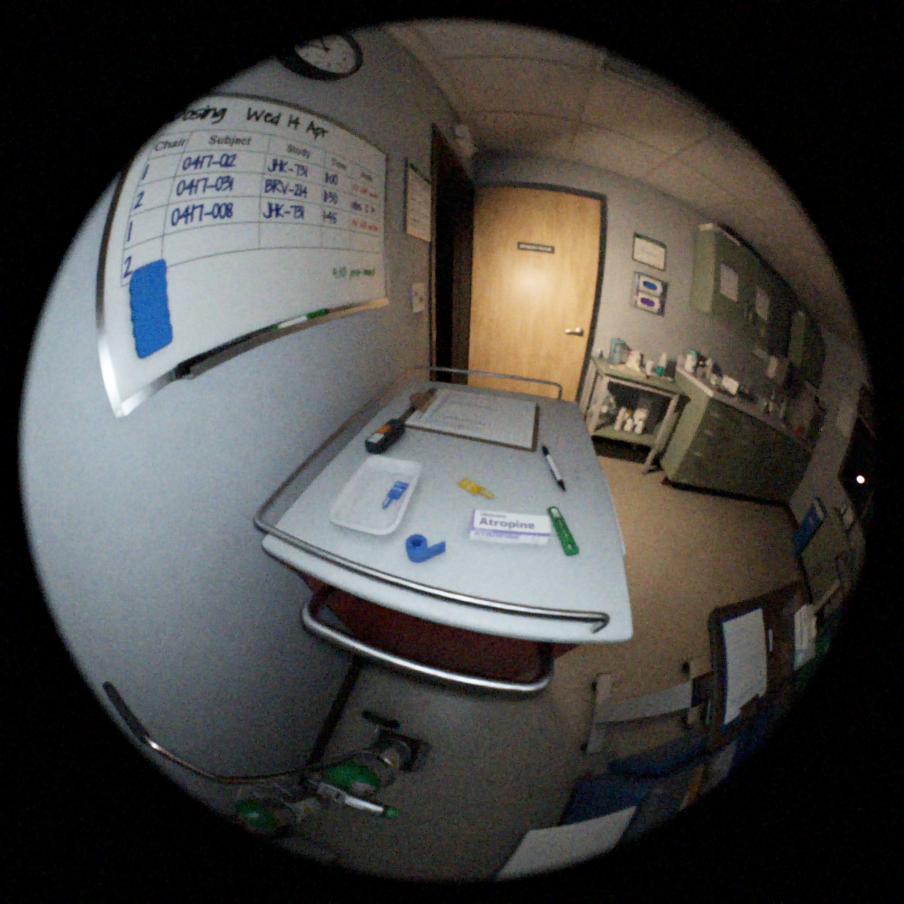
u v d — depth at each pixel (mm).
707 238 732
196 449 244
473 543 332
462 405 650
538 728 575
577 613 200
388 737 537
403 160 467
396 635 448
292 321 337
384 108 238
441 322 5576
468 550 323
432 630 351
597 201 1002
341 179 312
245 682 268
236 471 322
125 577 101
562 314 1589
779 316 682
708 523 1318
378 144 336
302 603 498
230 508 312
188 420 225
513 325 1750
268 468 393
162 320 133
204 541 258
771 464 1083
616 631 213
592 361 1859
